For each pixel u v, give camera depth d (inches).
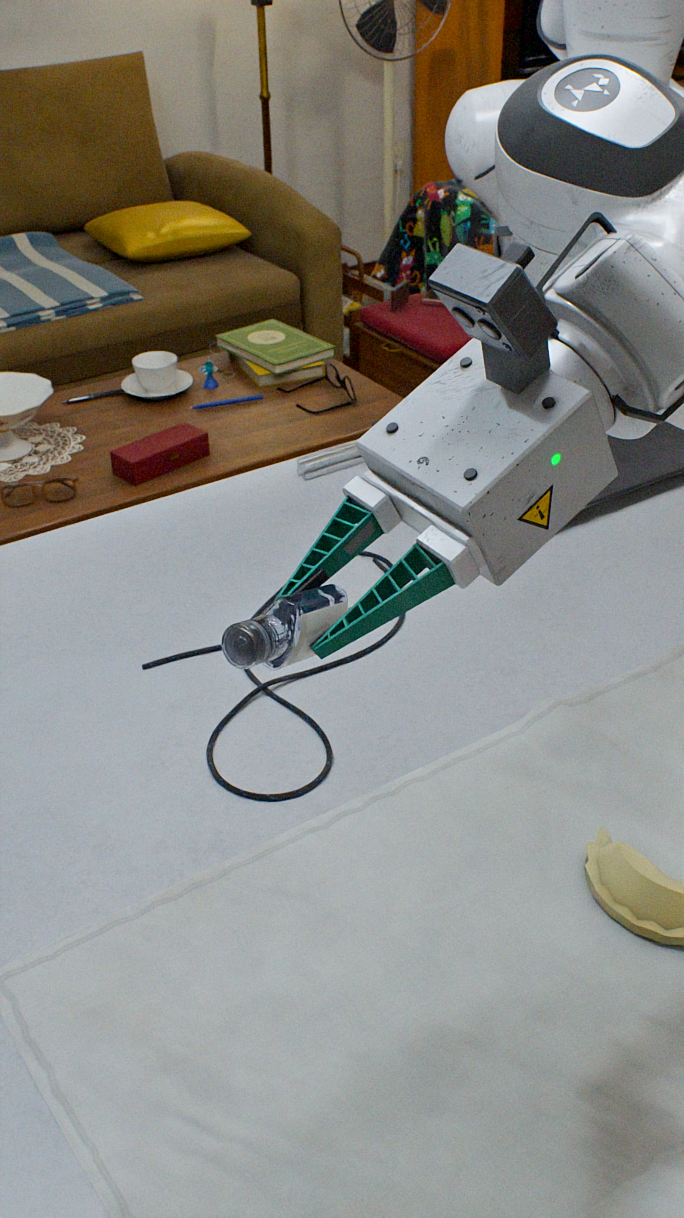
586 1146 24.32
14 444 77.73
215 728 36.11
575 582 43.18
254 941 29.20
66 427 81.70
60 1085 25.79
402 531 46.63
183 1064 26.22
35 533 69.89
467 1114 25.03
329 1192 23.59
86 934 29.47
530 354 19.38
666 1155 24.09
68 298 101.51
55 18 120.62
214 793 33.89
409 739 35.78
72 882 31.03
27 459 77.54
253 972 28.39
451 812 32.99
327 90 142.19
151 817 33.09
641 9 26.61
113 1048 26.60
